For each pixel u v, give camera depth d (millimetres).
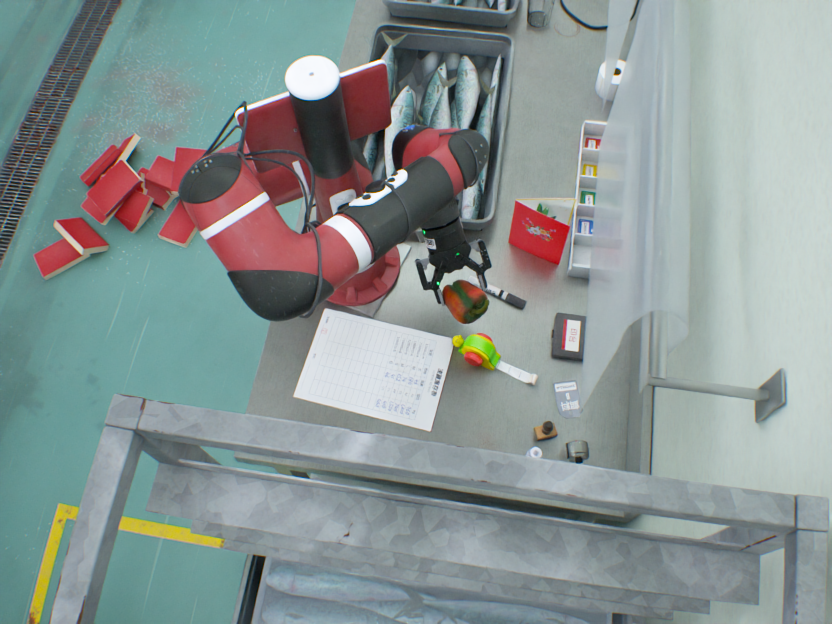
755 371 928
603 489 618
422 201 1135
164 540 2266
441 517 747
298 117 1183
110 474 628
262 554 1021
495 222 1739
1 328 2570
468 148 1202
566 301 1651
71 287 2634
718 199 1189
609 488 618
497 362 1578
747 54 1121
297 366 1594
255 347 2529
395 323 1634
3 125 2952
